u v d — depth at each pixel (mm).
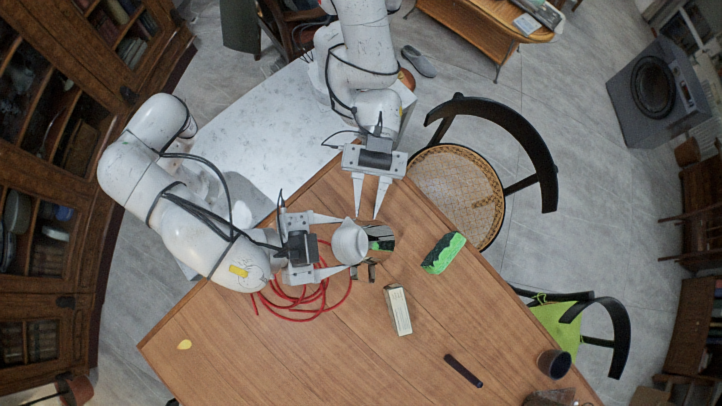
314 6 1030
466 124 1622
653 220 1529
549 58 1796
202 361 626
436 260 603
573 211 1525
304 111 881
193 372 616
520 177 1561
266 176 833
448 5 1670
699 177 1311
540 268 1444
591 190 1562
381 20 413
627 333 651
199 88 1639
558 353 566
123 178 299
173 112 399
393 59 472
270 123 870
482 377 635
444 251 607
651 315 1348
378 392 627
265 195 821
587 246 1476
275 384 623
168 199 321
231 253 360
